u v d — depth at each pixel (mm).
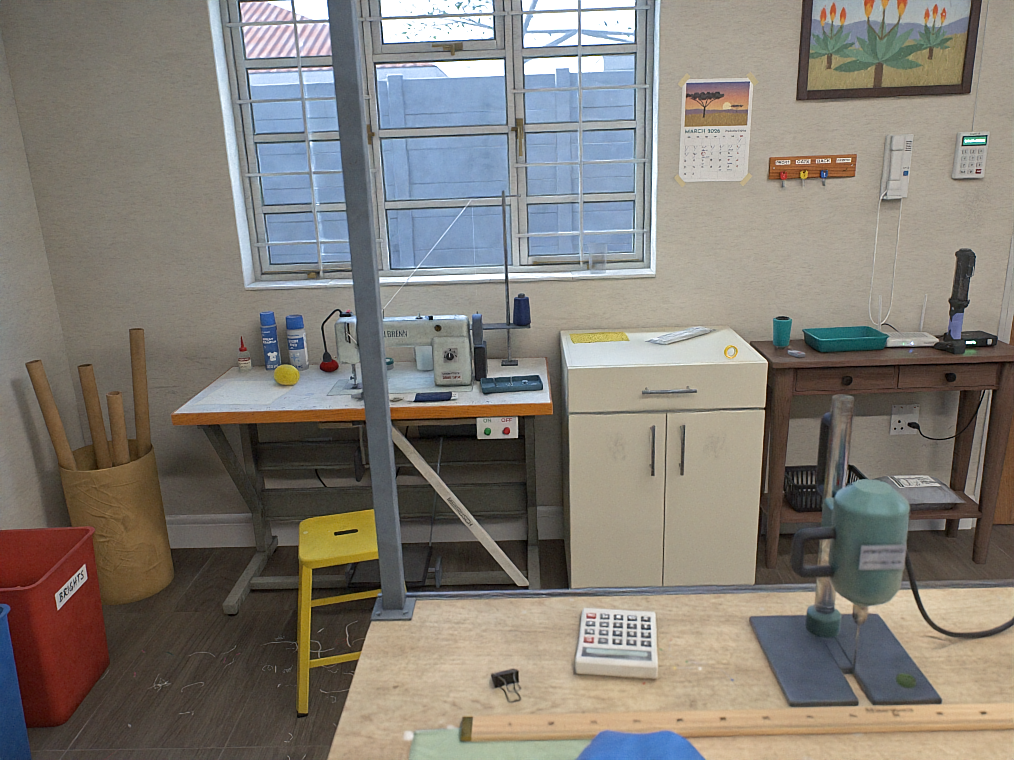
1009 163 2768
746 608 1151
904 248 2859
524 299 2816
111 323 2991
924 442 3073
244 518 3200
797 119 2738
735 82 2706
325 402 2550
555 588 2850
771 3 2634
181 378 3049
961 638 1065
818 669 999
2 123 2694
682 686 993
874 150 2764
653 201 2888
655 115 2790
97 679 2435
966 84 2677
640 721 925
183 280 2939
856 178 2792
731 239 2861
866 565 891
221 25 2780
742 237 2858
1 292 2664
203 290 2948
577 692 989
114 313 2979
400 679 1026
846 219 2833
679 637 1090
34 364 2634
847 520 898
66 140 2801
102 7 2673
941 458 3091
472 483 3024
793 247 2865
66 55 2719
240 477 2834
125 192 2849
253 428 2972
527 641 1094
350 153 986
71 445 3043
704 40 2671
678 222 2846
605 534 2635
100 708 2319
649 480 2576
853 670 1000
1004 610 1123
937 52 2661
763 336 2962
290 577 2893
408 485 3028
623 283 2914
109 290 2954
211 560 3137
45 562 2444
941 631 1046
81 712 2305
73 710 2296
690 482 2576
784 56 2681
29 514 2777
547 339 2980
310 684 2388
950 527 3083
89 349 3022
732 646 1067
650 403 2500
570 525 2629
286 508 3052
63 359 3007
